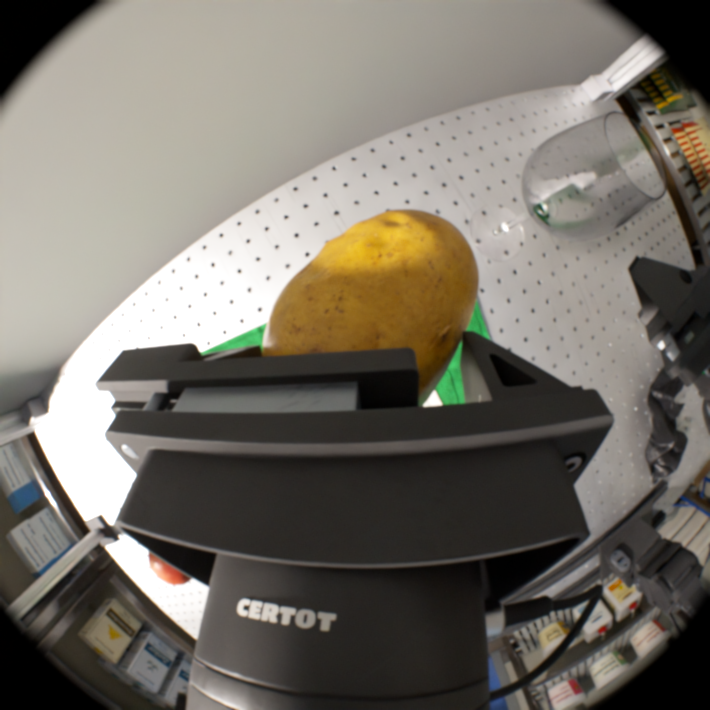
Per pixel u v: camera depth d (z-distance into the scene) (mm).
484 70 225
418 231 106
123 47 68
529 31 155
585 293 330
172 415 56
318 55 149
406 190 323
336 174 322
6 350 199
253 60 129
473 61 204
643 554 281
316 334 95
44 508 630
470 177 318
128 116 115
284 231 331
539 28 149
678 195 609
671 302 117
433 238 105
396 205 325
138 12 53
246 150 225
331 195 325
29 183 96
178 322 345
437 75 219
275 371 64
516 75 245
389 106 254
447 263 104
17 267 140
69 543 638
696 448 353
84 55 56
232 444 50
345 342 93
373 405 66
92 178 138
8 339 191
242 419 54
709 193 453
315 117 226
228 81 137
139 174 170
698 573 153
